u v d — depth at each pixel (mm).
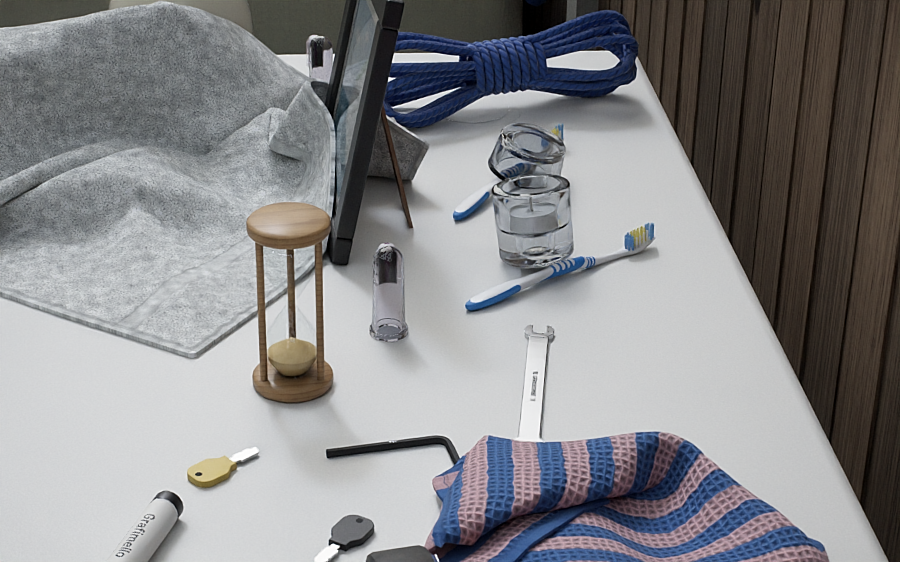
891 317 1335
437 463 1152
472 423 1195
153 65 1511
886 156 1333
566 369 1261
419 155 1506
